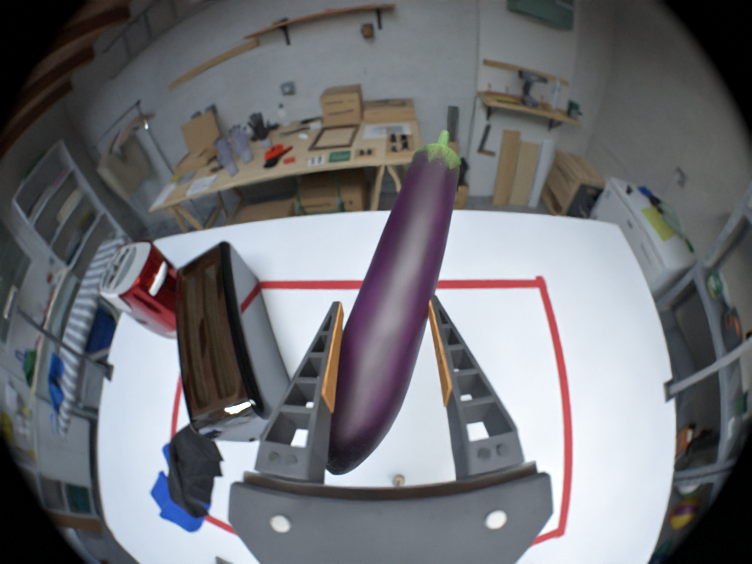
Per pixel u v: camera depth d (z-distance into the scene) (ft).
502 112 4.219
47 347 1.894
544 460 0.998
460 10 2.452
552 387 1.244
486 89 3.826
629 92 2.066
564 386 1.227
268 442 0.230
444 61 3.566
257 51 3.209
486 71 3.462
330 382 0.331
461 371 0.302
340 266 1.906
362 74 3.961
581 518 0.640
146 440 1.160
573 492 0.797
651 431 0.776
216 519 0.882
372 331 0.413
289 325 1.680
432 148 0.443
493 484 0.183
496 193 5.857
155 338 1.697
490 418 0.267
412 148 3.506
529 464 0.190
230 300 1.191
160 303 1.299
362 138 3.857
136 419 1.253
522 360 1.380
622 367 1.167
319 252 2.002
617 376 1.146
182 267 1.365
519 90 3.647
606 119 3.298
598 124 3.682
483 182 5.989
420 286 0.426
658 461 0.569
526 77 2.926
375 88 4.251
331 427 0.383
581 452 0.946
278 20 2.522
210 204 6.907
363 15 2.761
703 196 1.081
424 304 0.433
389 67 3.807
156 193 6.131
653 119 1.753
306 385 0.313
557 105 3.651
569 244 1.820
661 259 1.682
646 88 1.481
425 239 0.429
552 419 1.132
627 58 1.469
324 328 0.403
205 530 0.800
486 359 1.422
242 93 4.040
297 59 3.550
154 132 4.218
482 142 4.957
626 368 1.151
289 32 2.958
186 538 0.699
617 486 0.663
